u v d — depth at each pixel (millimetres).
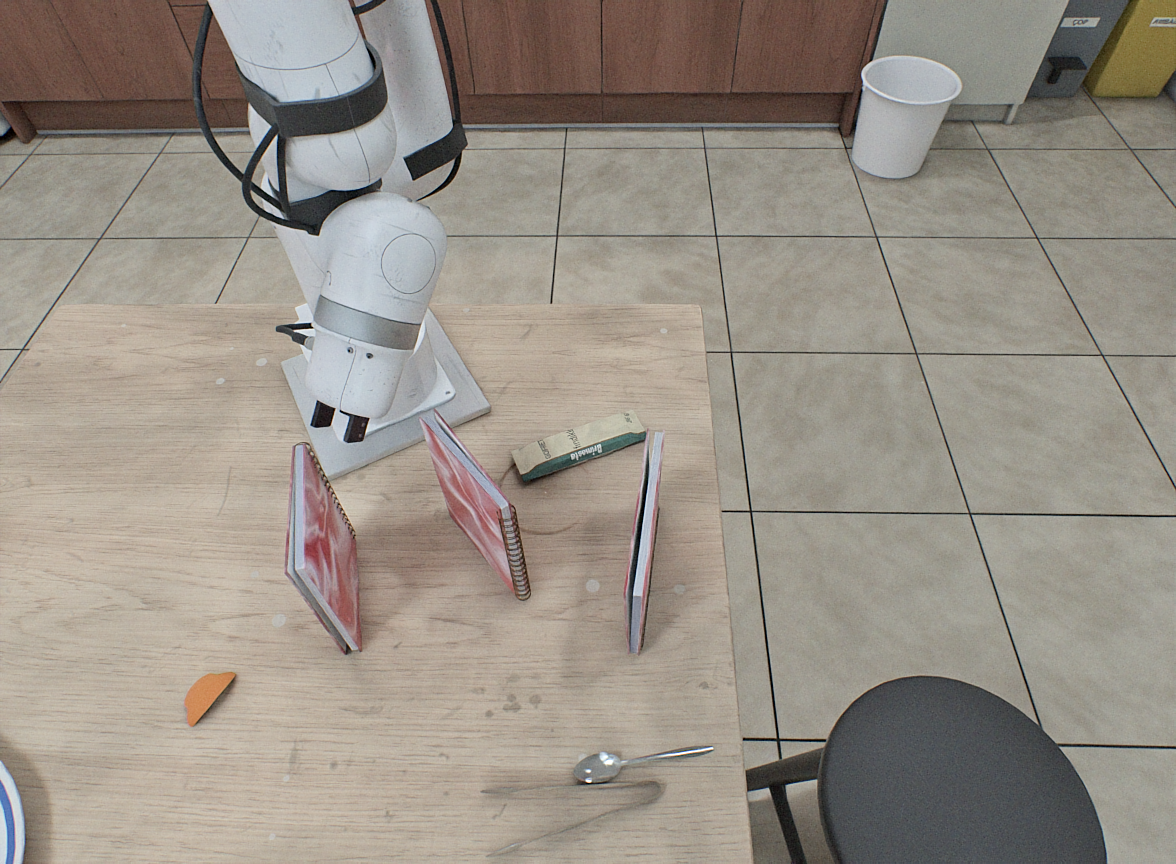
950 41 2229
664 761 578
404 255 528
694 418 790
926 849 770
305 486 565
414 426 781
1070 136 2398
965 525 1512
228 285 2038
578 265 2049
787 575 1454
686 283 1992
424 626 653
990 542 1486
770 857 1154
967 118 2466
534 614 657
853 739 838
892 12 2171
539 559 691
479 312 901
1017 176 2265
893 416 1693
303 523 544
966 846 771
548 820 554
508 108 2455
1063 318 1877
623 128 2485
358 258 522
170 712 611
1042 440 1640
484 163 2375
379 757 585
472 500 605
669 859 536
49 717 611
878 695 868
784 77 2275
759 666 1343
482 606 663
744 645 1368
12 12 2192
